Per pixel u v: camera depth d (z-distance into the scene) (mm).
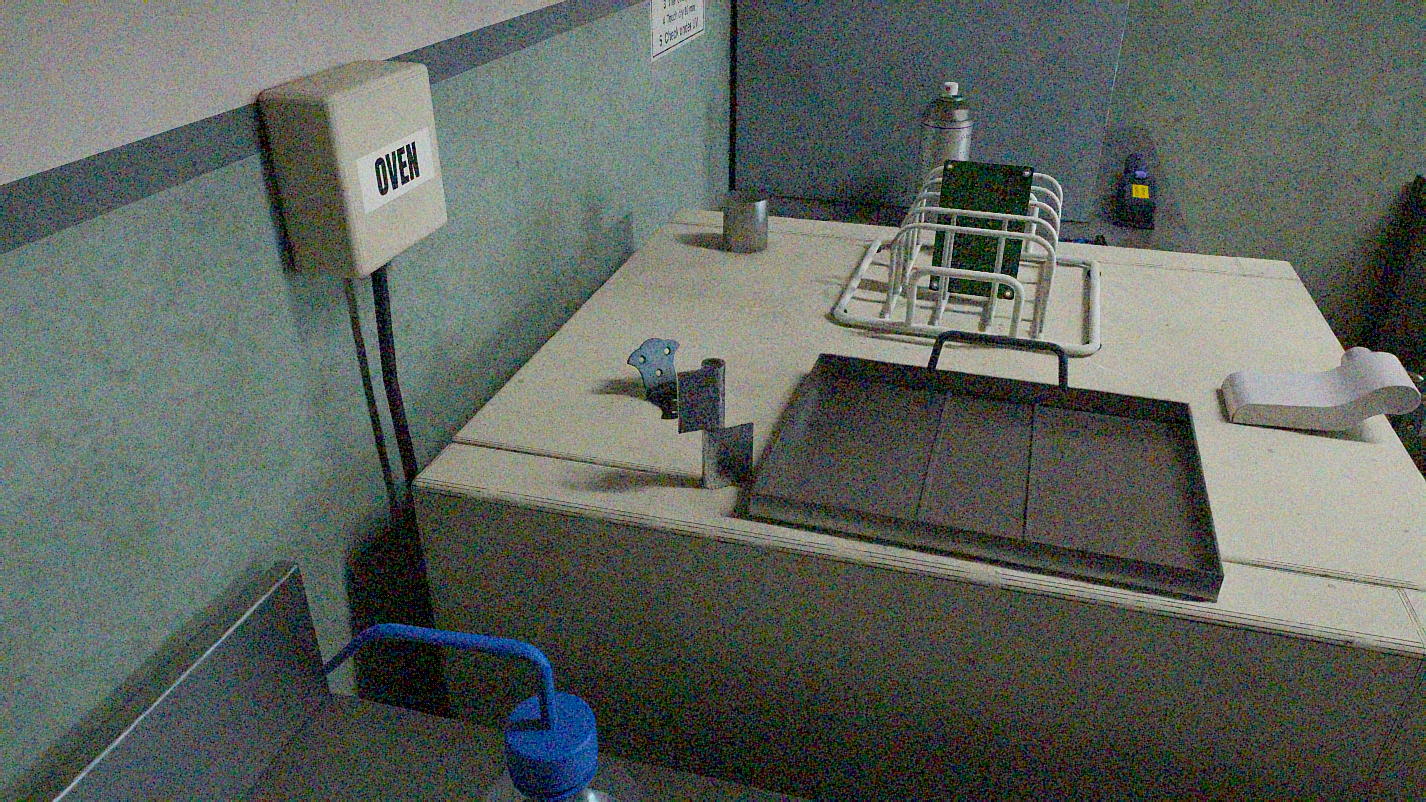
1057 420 678
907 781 620
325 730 584
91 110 425
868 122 1390
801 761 637
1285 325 817
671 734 658
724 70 1386
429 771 558
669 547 583
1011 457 637
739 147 1456
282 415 572
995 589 536
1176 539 561
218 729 515
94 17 421
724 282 897
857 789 635
